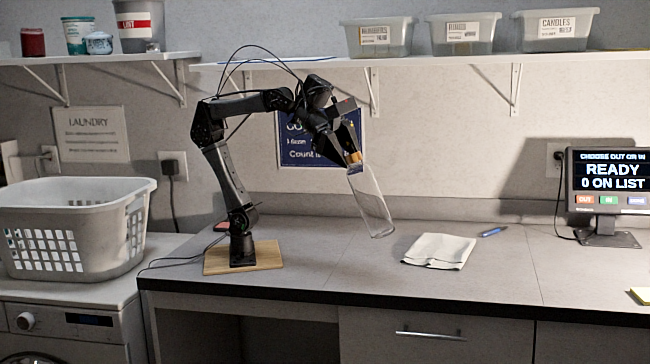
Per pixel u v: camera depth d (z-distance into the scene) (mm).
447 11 1770
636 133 1725
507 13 1729
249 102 1495
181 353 1773
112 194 1900
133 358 1602
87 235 1606
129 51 1841
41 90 2204
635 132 1725
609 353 1304
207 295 1558
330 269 1549
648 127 1712
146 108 2112
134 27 1811
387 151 1928
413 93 1858
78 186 1922
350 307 1437
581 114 1749
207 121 1547
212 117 1547
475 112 1825
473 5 1747
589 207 1634
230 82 2005
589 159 1655
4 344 1671
